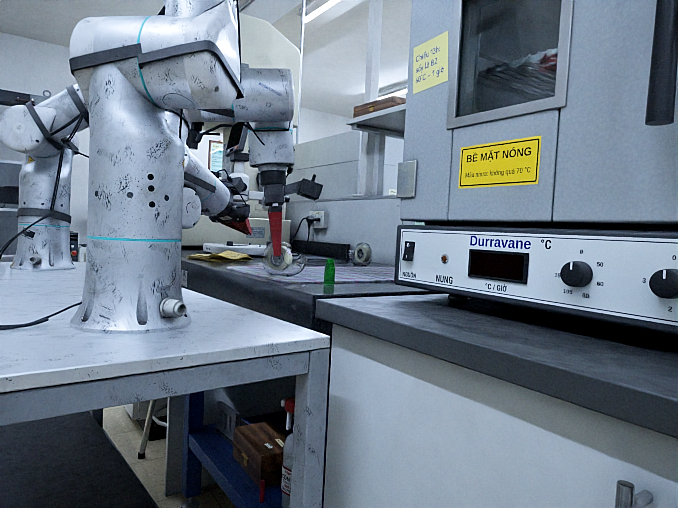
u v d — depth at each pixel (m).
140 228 0.634
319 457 0.671
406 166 0.800
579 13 0.565
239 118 0.936
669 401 0.354
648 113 0.454
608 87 0.536
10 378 0.439
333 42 4.090
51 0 3.793
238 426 1.450
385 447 0.656
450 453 0.560
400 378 0.633
